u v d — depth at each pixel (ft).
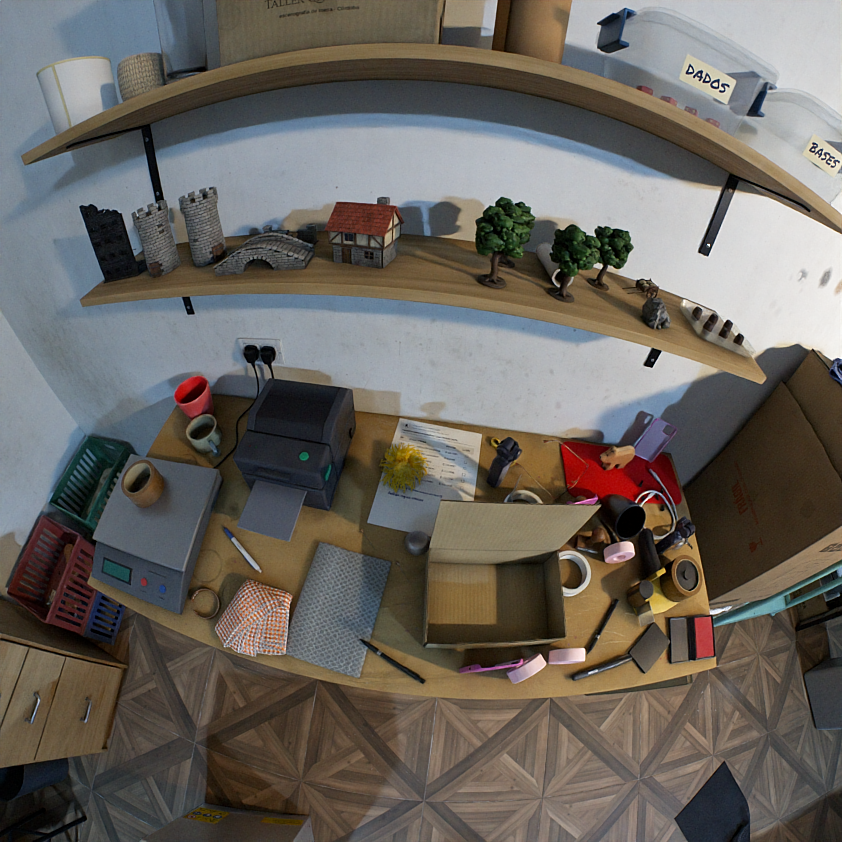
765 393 2.209
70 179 1.302
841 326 1.459
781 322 1.675
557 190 1.516
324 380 2.826
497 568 2.206
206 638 1.704
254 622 1.747
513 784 2.866
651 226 1.530
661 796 2.409
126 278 1.544
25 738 1.260
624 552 2.074
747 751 2.519
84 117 0.724
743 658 3.634
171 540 1.905
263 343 2.538
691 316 1.575
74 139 0.711
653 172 1.279
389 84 1.157
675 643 1.791
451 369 2.609
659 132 0.973
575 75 0.638
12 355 2.536
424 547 2.179
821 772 1.834
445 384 2.729
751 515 2.198
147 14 0.645
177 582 1.785
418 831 2.411
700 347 1.393
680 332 1.453
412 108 1.261
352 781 2.844
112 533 1.837
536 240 1.774
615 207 1.508
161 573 1.792
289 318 2.378
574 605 2.045
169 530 1.947
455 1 0.777
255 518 2.036
